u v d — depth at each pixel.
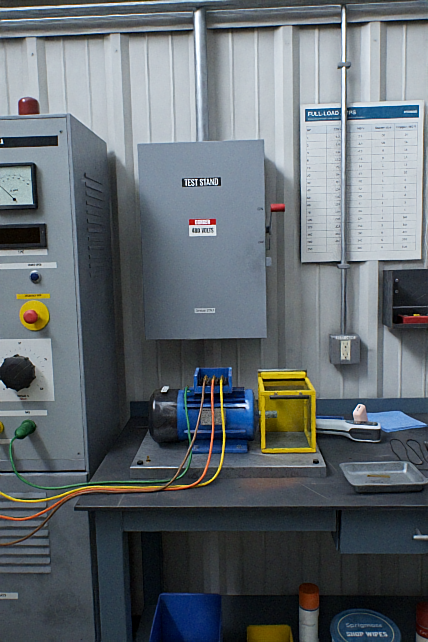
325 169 2.032
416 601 2.109
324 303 2.109
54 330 1.677
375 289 2.076
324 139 2.020
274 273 2.104
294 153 2.035
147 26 1.998
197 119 1.983
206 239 1.896
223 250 1.897
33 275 1.649
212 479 1.509
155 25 1.997
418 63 1.993
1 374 1.652
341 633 1.632
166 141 2.065
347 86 2.013
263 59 2.016
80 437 1.713
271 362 2.145
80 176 1.690
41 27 2.016
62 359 1.687
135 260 2.117
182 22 1.991
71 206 1.633
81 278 1.679
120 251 2.102
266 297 2.116
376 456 1.685
